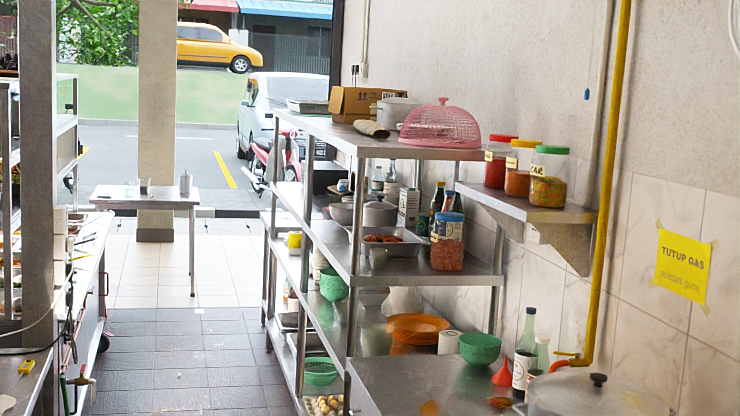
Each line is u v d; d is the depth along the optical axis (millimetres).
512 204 2305
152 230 7929
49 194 2629
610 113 2152
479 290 3145
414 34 4040
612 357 2206
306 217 3698
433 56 3743
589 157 2340
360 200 2712
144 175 7828
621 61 2121
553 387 1681
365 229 3296
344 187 4220
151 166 7829
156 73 7692
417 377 2623
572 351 2419
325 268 3888
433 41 3746
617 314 2181
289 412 4204
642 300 2068
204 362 4838
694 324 1863
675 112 1946
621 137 2177
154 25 7613
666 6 1989
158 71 7693
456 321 3388
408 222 3705
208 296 6215
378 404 2391
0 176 3522
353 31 5390
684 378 1895
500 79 2980
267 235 5447
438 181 3371
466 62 3325
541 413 1627
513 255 2843
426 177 3814
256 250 7865
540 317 2630
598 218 2203
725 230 1765
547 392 1667
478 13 3204
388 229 3323
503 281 2886
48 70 2564
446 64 3565
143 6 7561
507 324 2883
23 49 2536
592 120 2327
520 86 2809
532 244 2696
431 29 3778
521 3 2812
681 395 1905
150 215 7907
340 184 4240
